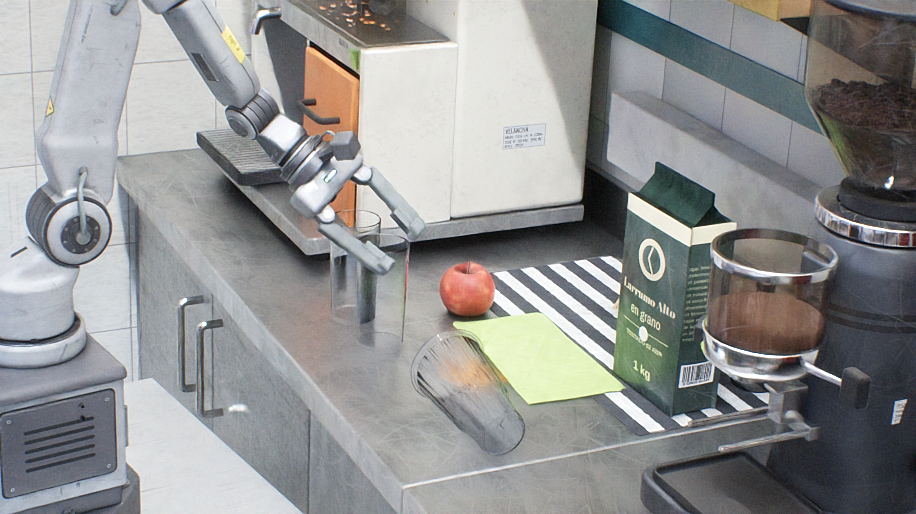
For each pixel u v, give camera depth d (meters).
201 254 2.469
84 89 1.843
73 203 1.870
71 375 1.875
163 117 2.848
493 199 2.526
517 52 2.456
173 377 2.789
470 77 2.437
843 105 1.686
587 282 2.439
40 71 2.731
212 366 2.588
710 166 2.280
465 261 2.492
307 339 2.223
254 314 2.287
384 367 2.158
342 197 2.465
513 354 2.206
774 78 2.215
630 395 2.117
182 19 1.876
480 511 1.846
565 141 2.544
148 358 2.918
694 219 1.990
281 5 2.628
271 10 2.624
